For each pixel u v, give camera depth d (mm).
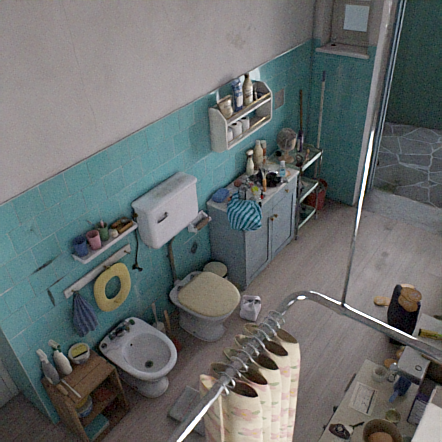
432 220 4441
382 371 2155
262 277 3935
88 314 2762
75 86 2210
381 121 4402
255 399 946
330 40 4125
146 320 3389
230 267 3746
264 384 1007
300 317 3553
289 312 3601
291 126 4255
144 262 3127
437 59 5511
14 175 2106
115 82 2401
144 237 2913
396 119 6167
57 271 2510
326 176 4709
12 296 2321
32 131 2104
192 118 3017
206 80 3013
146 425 2908
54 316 2609
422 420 832
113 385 2863
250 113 3587
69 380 2638
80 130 2323
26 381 2732
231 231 3483
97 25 2194
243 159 3742
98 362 2728
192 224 3428
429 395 1948
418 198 4754
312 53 4087
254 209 3361
